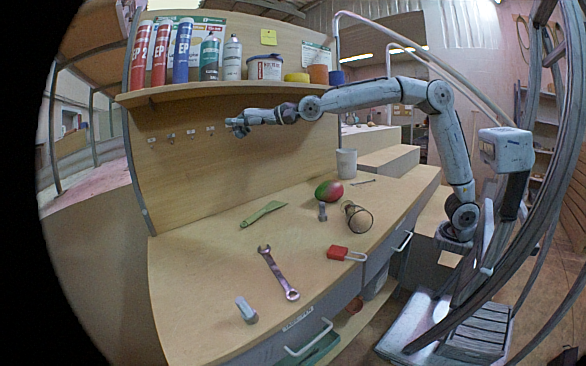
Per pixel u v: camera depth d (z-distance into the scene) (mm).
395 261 1185
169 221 456
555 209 202
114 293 198
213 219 571
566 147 174
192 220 531
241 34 548
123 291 246
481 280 329
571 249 836
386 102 505
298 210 668
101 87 511
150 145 363
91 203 202
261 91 634
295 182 908
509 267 283
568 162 177
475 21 1863
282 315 263
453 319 390
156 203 417
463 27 2033
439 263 971
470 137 2499
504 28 1600
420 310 825
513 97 1888
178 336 144
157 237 403
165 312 179
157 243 376
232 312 246
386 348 617
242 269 368
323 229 553
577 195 1016
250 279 341
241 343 185
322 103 478
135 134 335
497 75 1961
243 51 579
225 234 495
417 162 1785
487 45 1900
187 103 468
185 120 475
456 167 530
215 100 547
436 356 505
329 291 353
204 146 547
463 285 385
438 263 974
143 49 237
